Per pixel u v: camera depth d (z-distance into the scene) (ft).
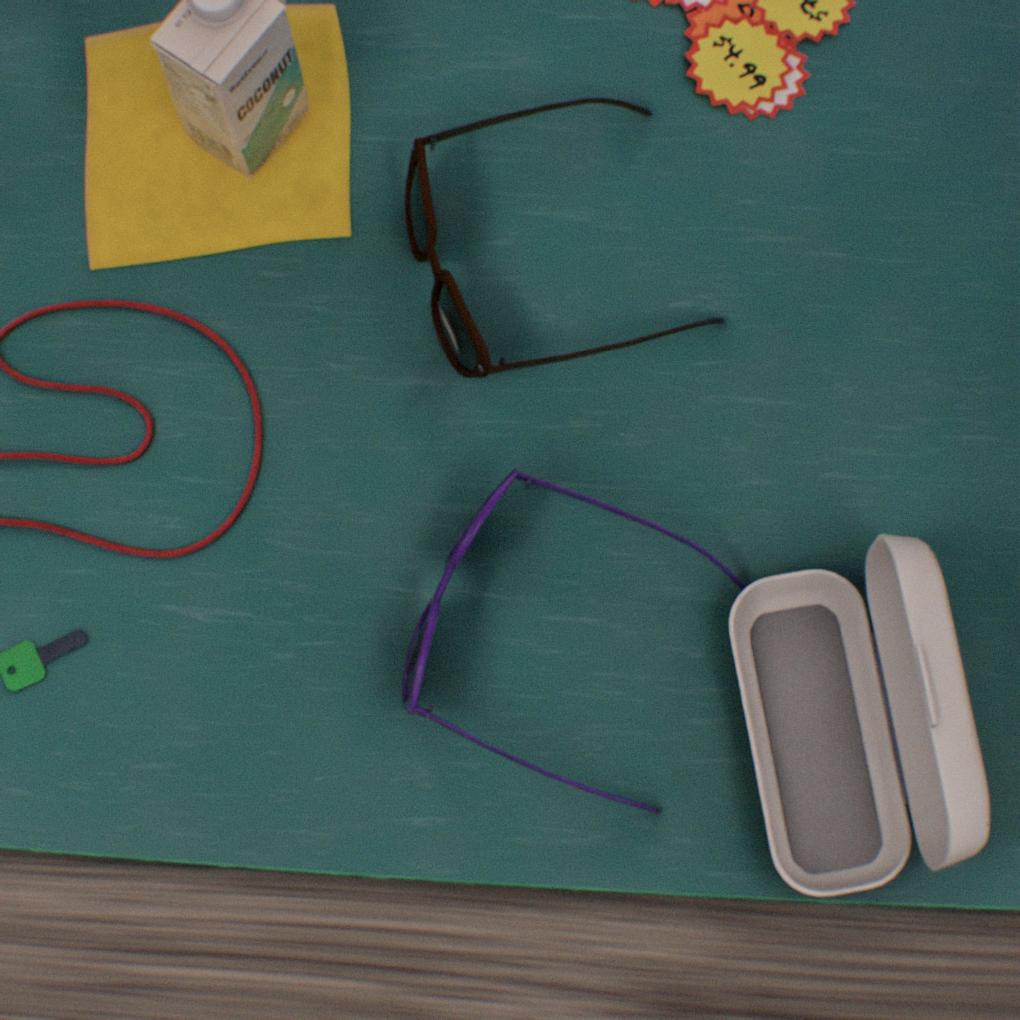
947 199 4.132
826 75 4.209
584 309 4.087
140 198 4.170
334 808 3.843
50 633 3.942
